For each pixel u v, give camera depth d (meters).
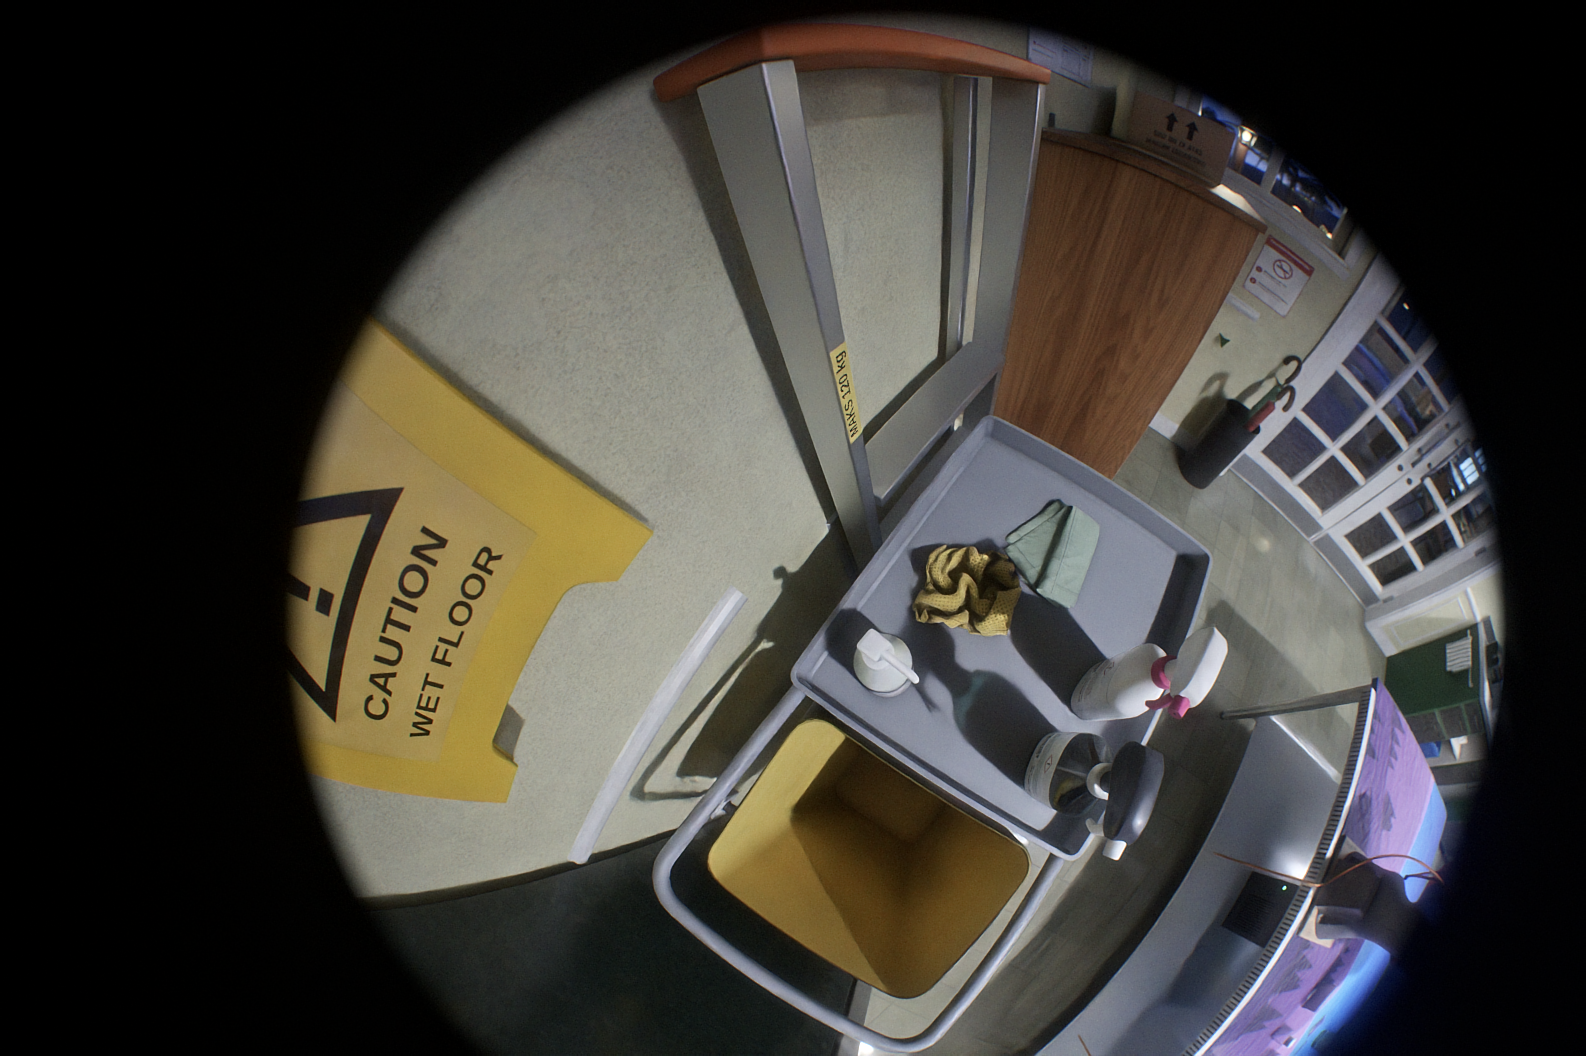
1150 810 0.247
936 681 0.553
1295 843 0.880
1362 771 0.454
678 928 0.486
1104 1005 0.809
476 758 0.182
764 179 0.126
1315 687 1.250
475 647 0.164
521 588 0.187
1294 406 1.009
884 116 0.175
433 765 0.139
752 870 0.531
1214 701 1.298
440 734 0.145
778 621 0.743
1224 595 1.414
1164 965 0.829
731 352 0.305
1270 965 0.361
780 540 0.592
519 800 0.308
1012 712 0.535
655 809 0.660
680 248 0.184
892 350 0.523
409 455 0.077
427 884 0.151
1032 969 1.066
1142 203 0.320
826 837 0.858
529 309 0.124
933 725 0.537
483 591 0.158
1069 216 0.429
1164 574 0.576
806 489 0.572
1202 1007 0.717
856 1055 0.388
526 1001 0.151
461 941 0.141
